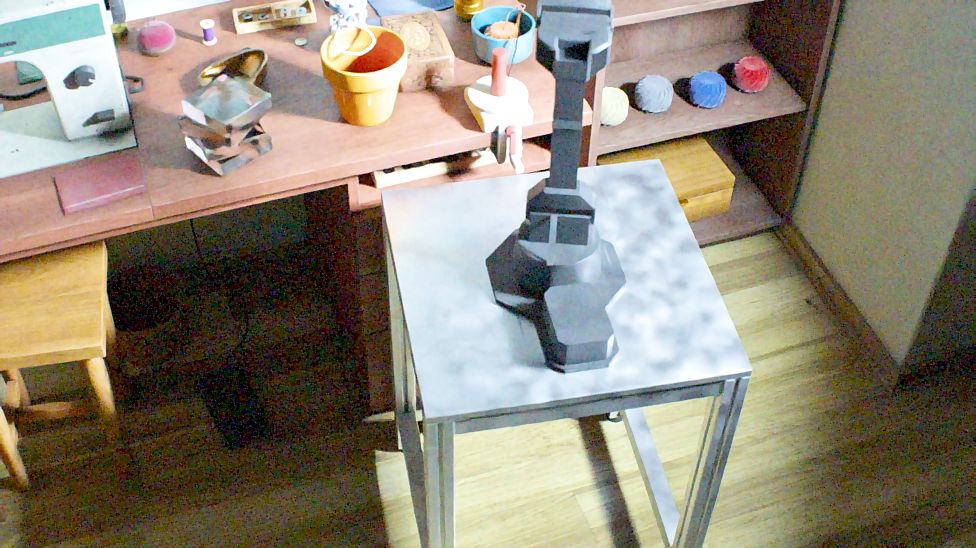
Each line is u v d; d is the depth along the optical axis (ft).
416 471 7.506
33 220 6.145
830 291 9.132
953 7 6.987
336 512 7.808
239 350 8.773
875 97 8.035
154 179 6.380
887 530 7.731
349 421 8.338
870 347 8.743
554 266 5.880
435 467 5.834
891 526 7.753
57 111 6.420
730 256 9.535
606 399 5.720
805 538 7.695
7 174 6.396
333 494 7.908
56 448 8.103
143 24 7.417
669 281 6.180
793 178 9.171
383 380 7.940
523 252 5.948
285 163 6.482
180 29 7.376
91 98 6.435
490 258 6.236
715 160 9.406
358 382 8.326
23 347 6.859
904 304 8.271
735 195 9.662
